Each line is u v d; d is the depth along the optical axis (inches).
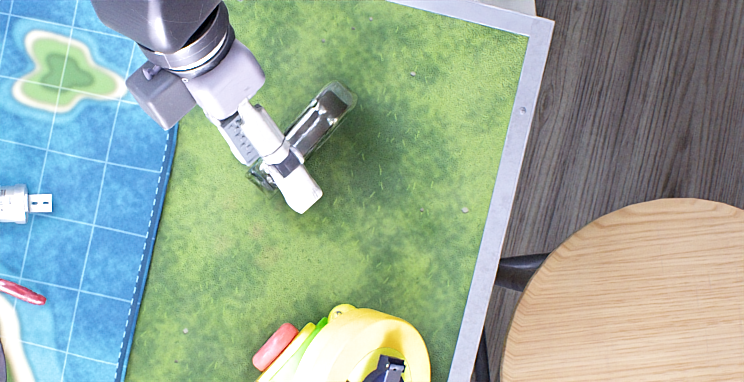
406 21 56.04
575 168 91.25
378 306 55.63
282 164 38.11
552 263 65.18
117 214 55.68
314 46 56.03
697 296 64.98
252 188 55.84
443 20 56.03
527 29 55.95
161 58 35.65
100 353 55.46
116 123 55.84
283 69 56.00
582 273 65.06
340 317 52.71
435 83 55.94
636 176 91.21
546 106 91.42
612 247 65.09
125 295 55.55
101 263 55.63
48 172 55.82
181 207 55.83
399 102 55.92
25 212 54.87
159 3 33.96
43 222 55.75
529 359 64.93
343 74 55.98
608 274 65.05
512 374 64.92
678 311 64.96
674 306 64.97
